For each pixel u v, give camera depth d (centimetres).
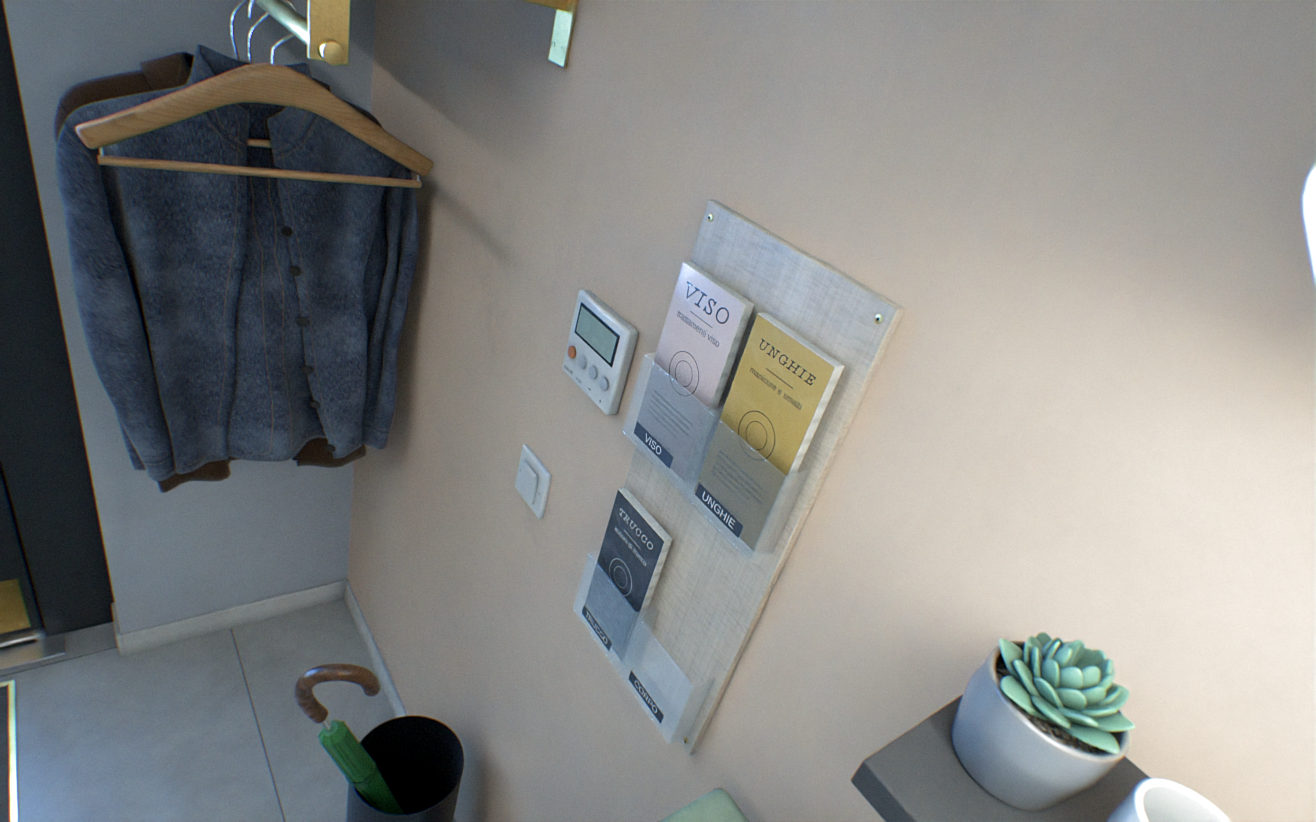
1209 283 41.7
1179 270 42.8
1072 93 46.1
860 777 43.1
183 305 115.8
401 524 167.2
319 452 156.9
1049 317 48.9
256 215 114.4
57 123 104.3
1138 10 42.8
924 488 58.1
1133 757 48.3
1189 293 42.6
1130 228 44.5
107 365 112.6
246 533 186.5
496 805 142.7
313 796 168.4
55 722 167.6
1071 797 41.3
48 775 158.1
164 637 188.8
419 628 166.8
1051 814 42.9
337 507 198.4
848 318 60.3
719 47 69.5
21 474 159.3
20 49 113.7
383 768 145.9
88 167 97.5
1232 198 40.4
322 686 192.3
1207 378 42.4
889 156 56.8
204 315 118.2
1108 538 47.8
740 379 68.3
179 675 184.8
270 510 186.8
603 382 88.7
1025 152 48.7
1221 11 39.8
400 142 108.0
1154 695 46.8
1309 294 38.4
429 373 140.7
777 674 74.4
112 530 165.7
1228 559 42.7
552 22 91.4
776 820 77.5
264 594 200.8
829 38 59.7
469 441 129.6
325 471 189.7
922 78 53.8
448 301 128.8
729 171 70.5
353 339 133.4
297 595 206.5
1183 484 44.0
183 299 115.3
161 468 126.1
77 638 186.1
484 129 109.5
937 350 55.7
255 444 135.1
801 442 63.3
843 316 60.7
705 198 73.7
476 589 136.1
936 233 54.5
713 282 69.6
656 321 82.6
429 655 163.6
